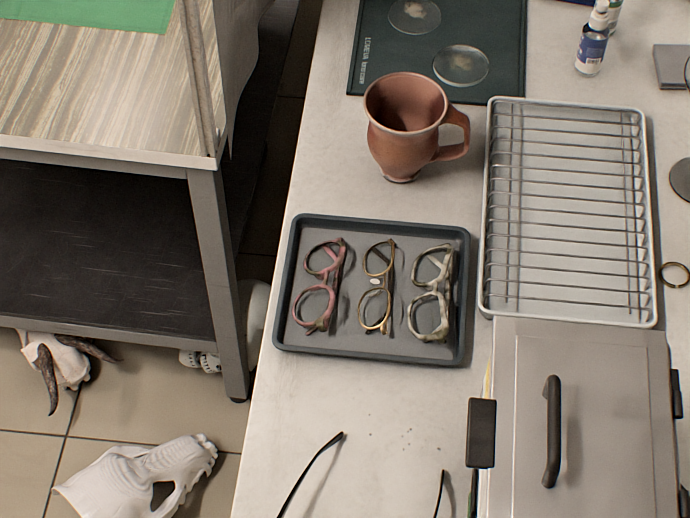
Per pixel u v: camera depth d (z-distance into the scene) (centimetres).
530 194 126.4
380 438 112.2
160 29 166.7
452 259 123.9
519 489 88.1
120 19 167.9
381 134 122.8
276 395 114.9
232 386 208.1
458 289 121.9
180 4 130.1
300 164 132.9
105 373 217.1
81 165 159.5
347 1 149.4
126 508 184.9
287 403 114.4
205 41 165.4
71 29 166.7
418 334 116.7
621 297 121.7
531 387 93.4
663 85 139.6
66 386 211.9
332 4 149.0
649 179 131.8
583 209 128.7
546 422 91.5
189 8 130.4
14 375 216.7
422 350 117.6
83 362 211.4
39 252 205.1
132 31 166.4
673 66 140.7
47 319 197.3
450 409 114.1
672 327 120.0
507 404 92.7
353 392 115.2
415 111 128.9
